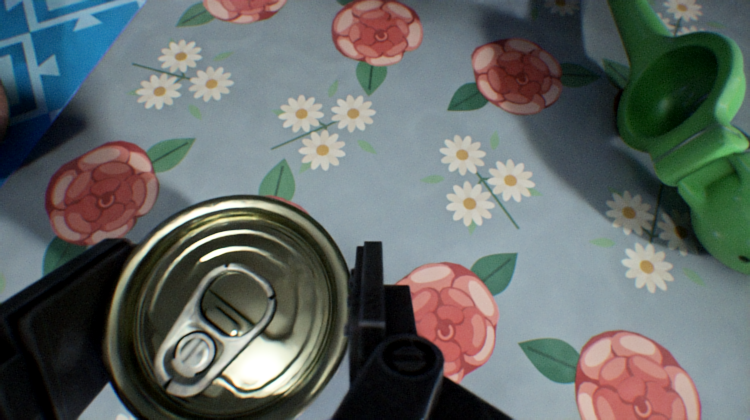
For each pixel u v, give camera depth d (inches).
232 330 3.80
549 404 6.85
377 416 2.18
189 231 4.20
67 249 7.62
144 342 3.77
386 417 2.18
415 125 8.89
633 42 8.60
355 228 7.94
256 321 3.86
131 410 3.44
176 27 9.75
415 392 2.35
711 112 6.77
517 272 7.70
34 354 3.02
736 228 6.57
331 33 9.82
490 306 7.44
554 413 6.80
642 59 8.51
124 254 4.09
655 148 7.66
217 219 4.26
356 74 9.37
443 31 9.95
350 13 10.09
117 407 6.64
